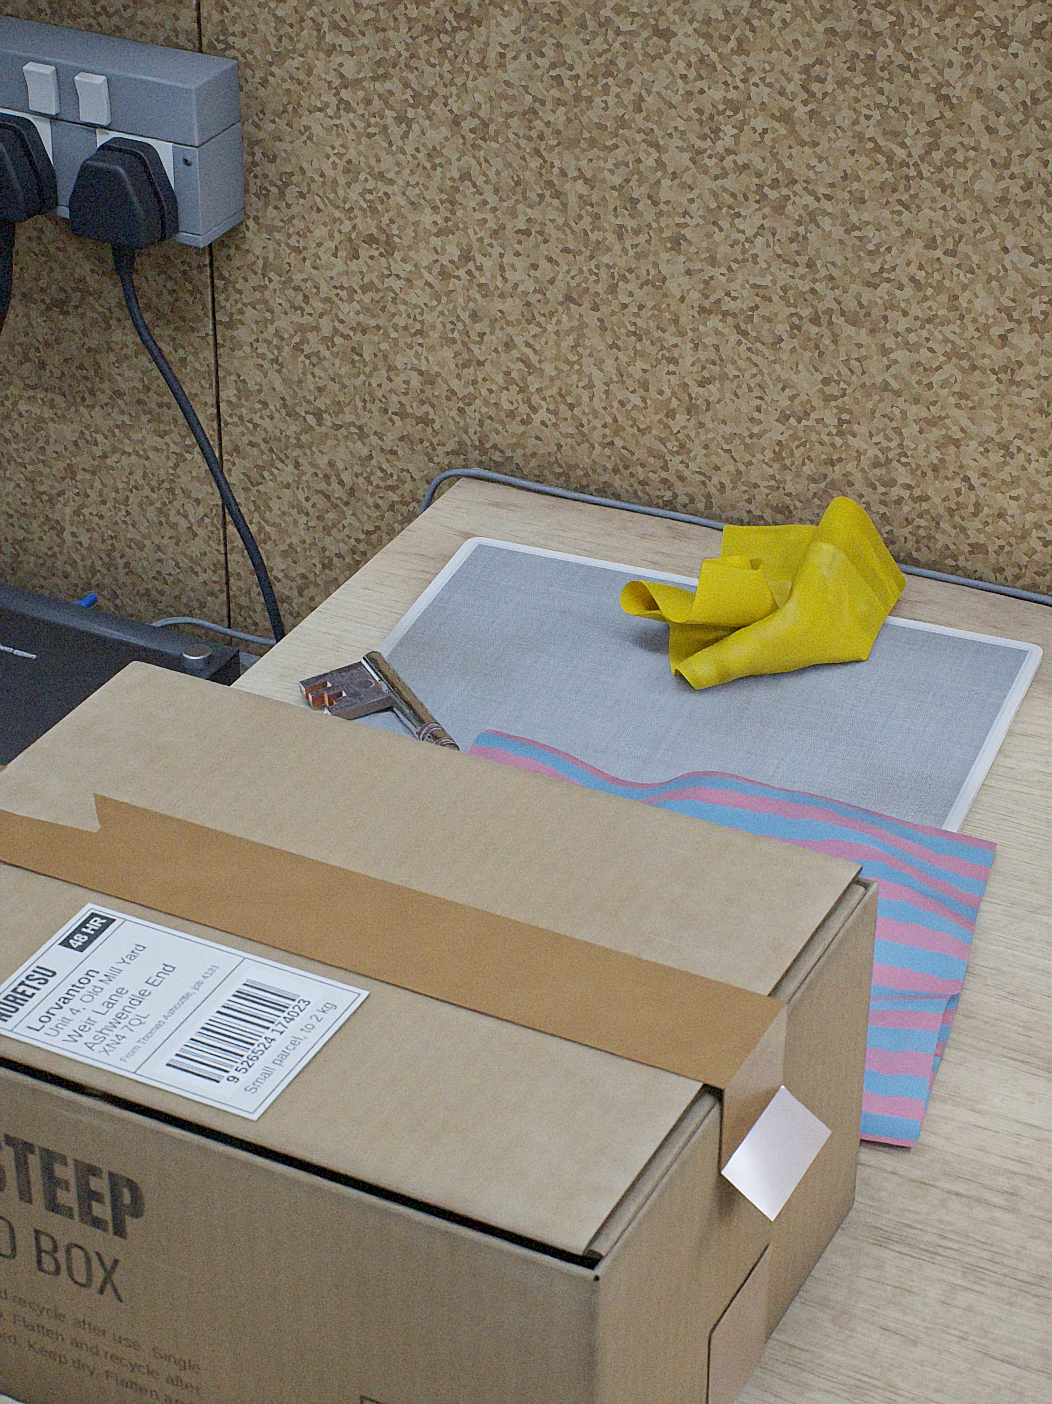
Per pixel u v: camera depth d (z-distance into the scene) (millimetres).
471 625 1479
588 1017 990
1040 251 1424
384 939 1024
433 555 1543
